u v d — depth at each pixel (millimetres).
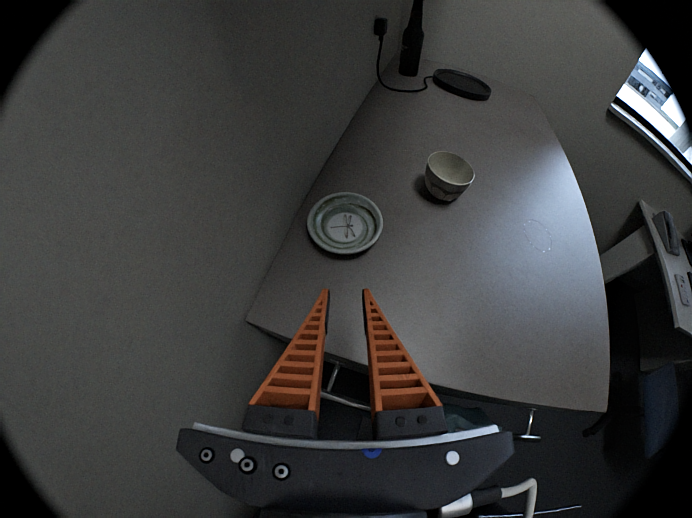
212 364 219
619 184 640
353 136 404
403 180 352
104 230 85
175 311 153
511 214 323
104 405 93
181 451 67
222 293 211
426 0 469
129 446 110
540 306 258
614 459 619
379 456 70
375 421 89
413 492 57
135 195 98
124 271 103
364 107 454
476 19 463
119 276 100
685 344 488
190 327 174
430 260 292
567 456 729
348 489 60
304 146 284
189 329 173
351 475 65
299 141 266
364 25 307
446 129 419
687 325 318
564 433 796
